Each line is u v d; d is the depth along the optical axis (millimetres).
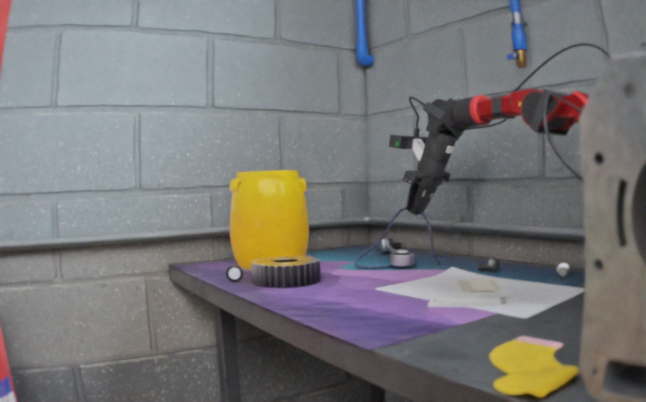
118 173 1142
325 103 1453
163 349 1206
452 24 1216
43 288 1043
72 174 1081
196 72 1241
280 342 1388
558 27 953
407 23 1355
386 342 567
